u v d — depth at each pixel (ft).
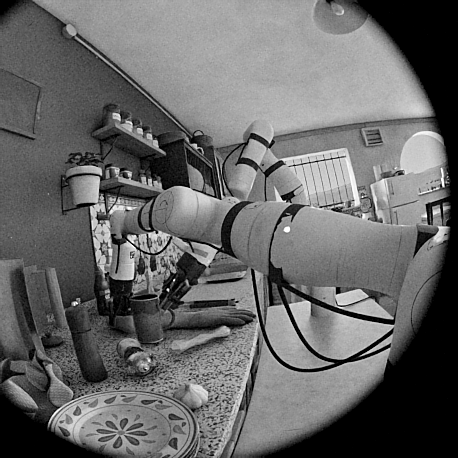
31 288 1.434
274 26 3.734
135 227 1.898
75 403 0.741
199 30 3.913
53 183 2.772
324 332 1.823
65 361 1.425
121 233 2.201
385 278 0.538
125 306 2.331
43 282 2.319
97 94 3.900
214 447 0.554
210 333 1.796
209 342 1.761
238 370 1.230
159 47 4.326
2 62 1.875
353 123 9.104
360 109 7.556
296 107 7.696
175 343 1.625
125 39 3.876
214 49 4.579
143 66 4.911
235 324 2.003
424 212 7.328
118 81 4.660
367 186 8.841
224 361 1.390
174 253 5.872
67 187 3.012
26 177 2.353
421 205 7.442
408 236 0.484
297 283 0.753
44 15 2.426
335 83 5.861
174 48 4.428
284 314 2.643
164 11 3.272
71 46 3.184
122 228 2.194
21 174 2.282
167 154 5.371
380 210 7.803
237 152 11.237
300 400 0.972
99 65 4.005
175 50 4.501
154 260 4.583
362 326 1.600
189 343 1.645
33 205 2.411
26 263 2.157
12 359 0.971
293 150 10.288
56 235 2.687
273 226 0.789
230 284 3.862
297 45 4.306
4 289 1.228
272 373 1.423
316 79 5.761
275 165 2.551
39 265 2.329
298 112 8.115
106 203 3.723
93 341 1.269
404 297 0.339
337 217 0.687
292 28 3.724
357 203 9.260
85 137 3.501
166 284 2.152
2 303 1.179
